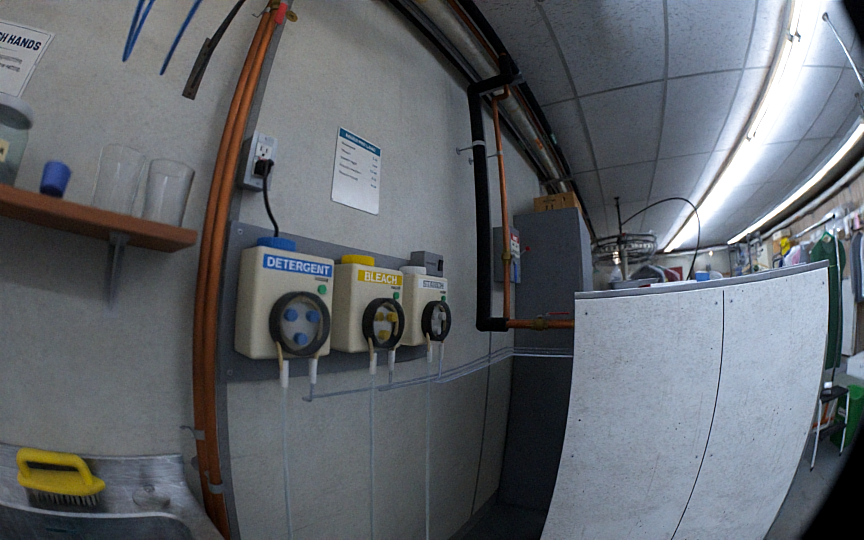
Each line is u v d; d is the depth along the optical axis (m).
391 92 1.000
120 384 0.358
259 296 0.487
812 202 1.386
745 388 0.352
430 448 0.960
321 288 0.577
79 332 0.322
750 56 0.666
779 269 0.355
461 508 1.109
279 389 0.588
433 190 1.123
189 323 0.474
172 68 0.469
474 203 1.386
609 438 0.591
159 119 0.456
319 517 0.585
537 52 1.290
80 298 0.333
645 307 0.621
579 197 2.907
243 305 0.503
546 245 1.624
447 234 1.165
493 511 1.308
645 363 0.586
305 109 0.721
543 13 1.041
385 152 0.938
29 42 0.225
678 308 0.556
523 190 2.082
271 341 0.491
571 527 0.552
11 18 0.173
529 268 1.668
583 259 1.524
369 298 0.678
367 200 0.850
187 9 0.480
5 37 0.176
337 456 0.666
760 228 3.286
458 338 1.158
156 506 0.277
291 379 0.614
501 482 1.440
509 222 1.746
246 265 0.519
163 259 0.453
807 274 0.258
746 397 0.341
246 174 0.544
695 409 0.447
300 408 0.617
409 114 1.066
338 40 0.830
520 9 1.052
